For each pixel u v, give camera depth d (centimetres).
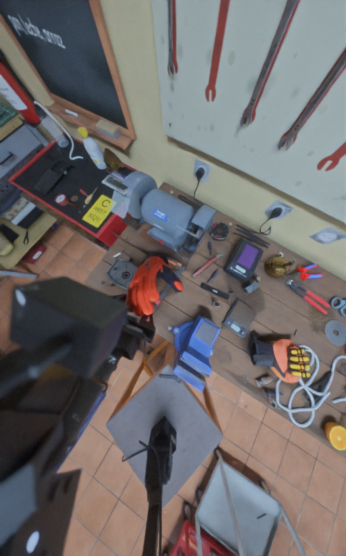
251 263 50.0
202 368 34.0
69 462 106.6
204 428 56.7
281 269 50.4
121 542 96.4
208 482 96.9
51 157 65.8
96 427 112.6
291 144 27.5
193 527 90.2
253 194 47.7
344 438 40.5
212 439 55.8
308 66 20.0
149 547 27.7
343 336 50.4
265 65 21.4
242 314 49.8
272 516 93.0
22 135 82.9
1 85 55.8
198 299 52.6
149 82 35.4
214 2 19.6
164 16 23.0
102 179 63.3
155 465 40.4
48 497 7.9
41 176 63.0
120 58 34.2
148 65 32.5
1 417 6.6
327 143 25.6
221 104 29.1
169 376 37.6
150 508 33.0
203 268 54.1
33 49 43.4
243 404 119.3
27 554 6.6
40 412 8.6
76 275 142.8
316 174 30.6
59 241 151.4
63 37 36.1
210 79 26.7
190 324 48.8
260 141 31.0
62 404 10.0
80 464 106.5
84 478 104.5
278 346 43.8
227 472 98.3
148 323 20.5
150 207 40.2
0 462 6.3
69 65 41.9
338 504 104.4
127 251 56.5
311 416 43.9
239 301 50.9
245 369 47.3
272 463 109.7
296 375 40.4
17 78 59.3
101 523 98.6
